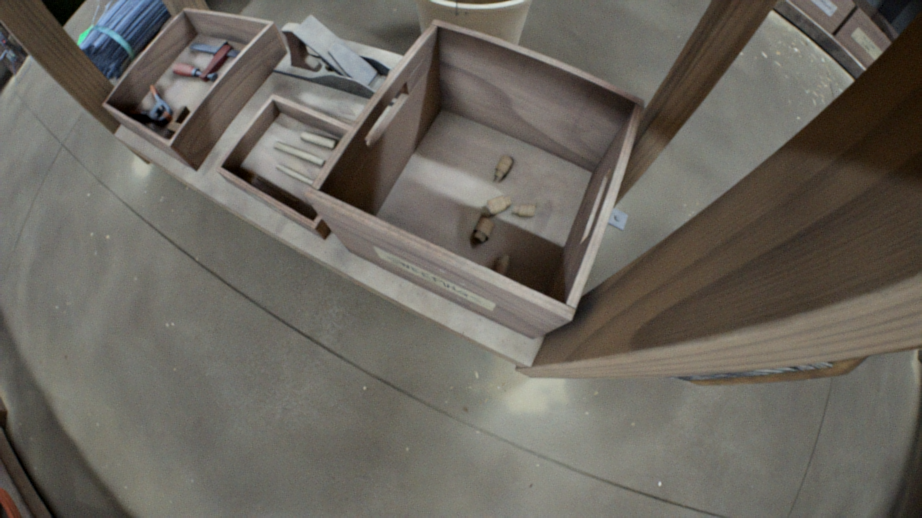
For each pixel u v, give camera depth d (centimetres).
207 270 74.8
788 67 100.0
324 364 70.6
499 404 69.6
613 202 40.2
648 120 48.1
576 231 52.2
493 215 60.2
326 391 69.2
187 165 61.4
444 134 63.9
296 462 65.2
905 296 5.0
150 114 62.9
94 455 60.2
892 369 70.3
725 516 62.3
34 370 63.8
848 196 8.0
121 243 75.7
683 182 83.0
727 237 16.1
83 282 72.4
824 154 9.7
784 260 10.9
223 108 61.1
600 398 70.1
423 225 59.5
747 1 23.5
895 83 5.6
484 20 66.8
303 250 58.7
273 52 65.4
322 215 44.1
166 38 63.9
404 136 55.7
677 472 65.8
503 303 42.9
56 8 33.0
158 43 62.5
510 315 47.1
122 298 72.0
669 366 20.6
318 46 58.5
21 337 66.0
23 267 72.2
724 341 13.5
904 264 5.1
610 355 25.9
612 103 46.3
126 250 75.2
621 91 44.4
